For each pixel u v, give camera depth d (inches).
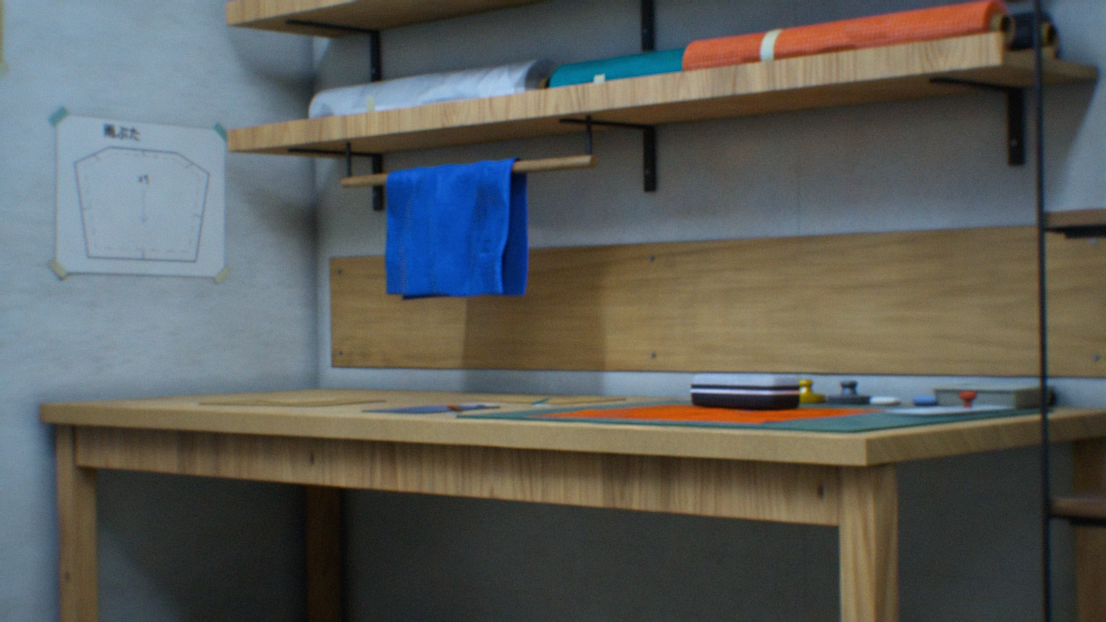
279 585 136.87
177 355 130.72
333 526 136.75
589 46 120.97
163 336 129.91
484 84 121.36
